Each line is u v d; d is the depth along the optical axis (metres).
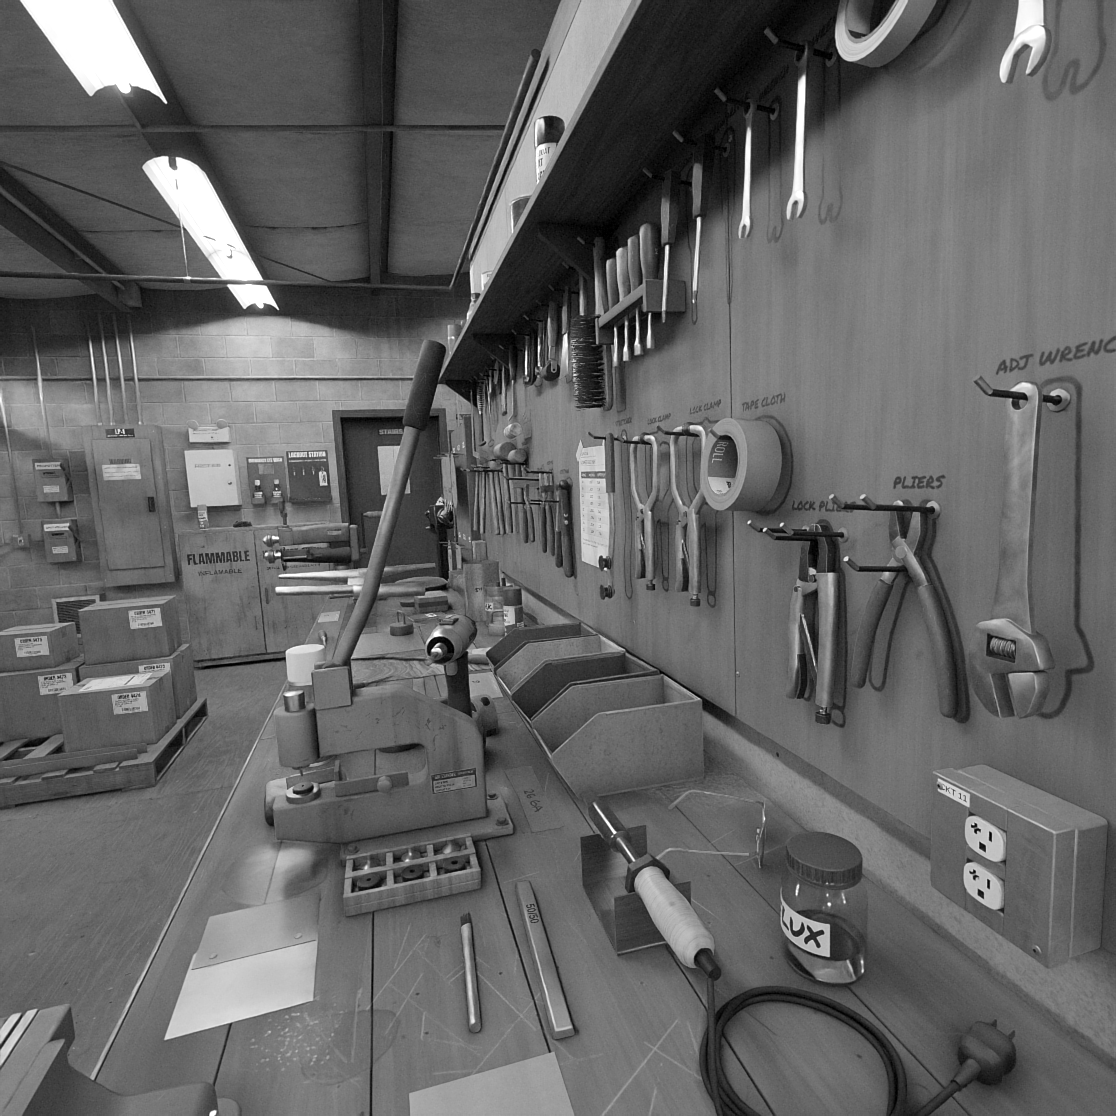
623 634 1.396
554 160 1.041
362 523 2.948
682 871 0.758
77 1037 1.646
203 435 5.345
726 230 0.881
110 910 2.158
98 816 2.818
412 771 1.065
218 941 0.675
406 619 2.344
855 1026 0.530
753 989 0.566
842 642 0.721
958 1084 0.464
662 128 0.953
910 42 0.572
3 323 4.970
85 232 4.090
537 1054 0.523
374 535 6.037
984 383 0.451
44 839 2.643
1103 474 0.449
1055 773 0.498
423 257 5.297
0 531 5.105
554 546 1.850
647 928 0.635
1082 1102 0.463
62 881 2.339
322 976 0.620
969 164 0.528
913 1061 0.501
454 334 2.877
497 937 0.662
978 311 0.530
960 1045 0.489
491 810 0.895
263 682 4.758
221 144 3.316
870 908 0.679
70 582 5.271
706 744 1.134
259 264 5.080
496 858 0.803
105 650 3.541
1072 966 0.532
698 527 0.968
